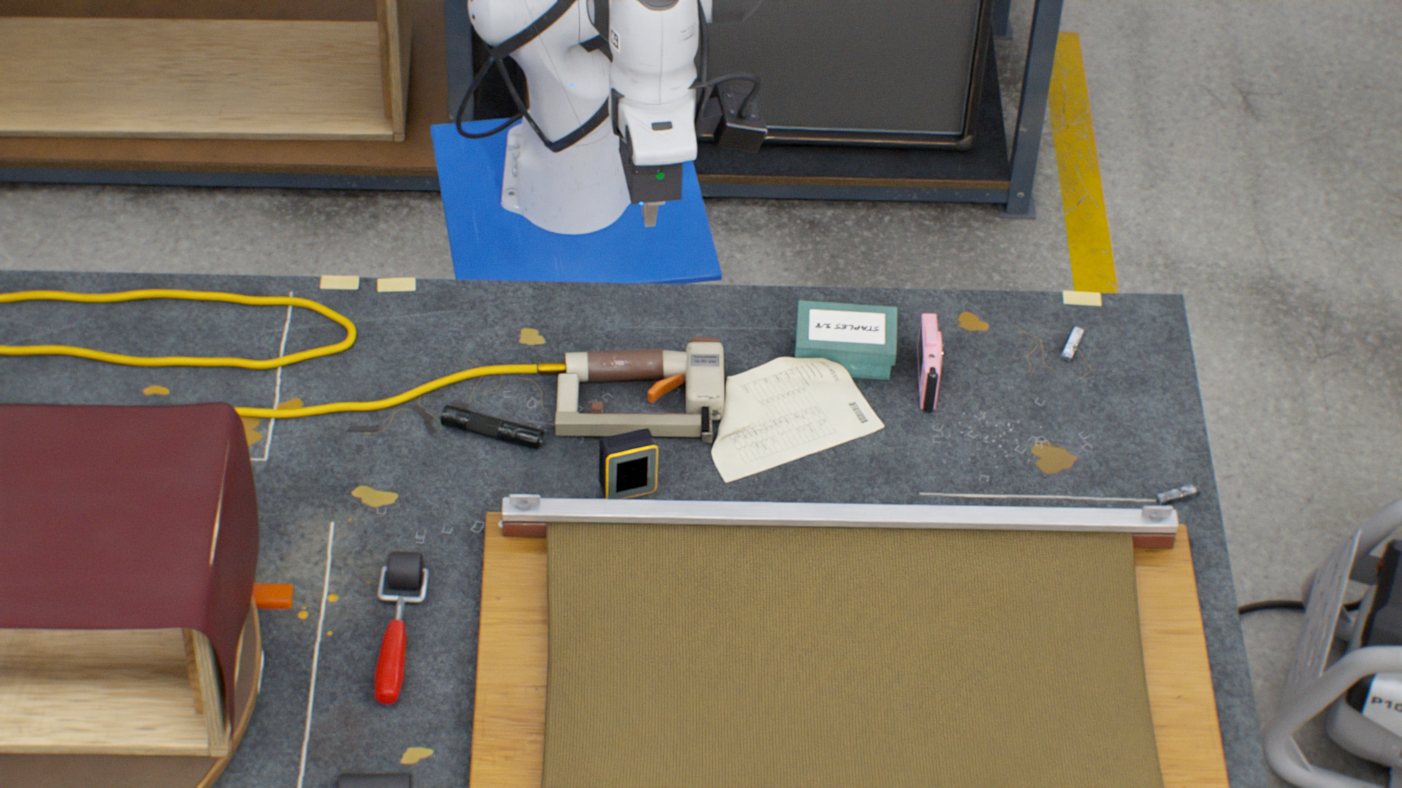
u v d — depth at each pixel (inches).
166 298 134.40
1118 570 122.57
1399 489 174.16
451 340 133.15
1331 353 182.10
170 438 112.55
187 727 114.10
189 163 186.33
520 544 123.62
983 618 120.93
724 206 189.67
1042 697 117.82
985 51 182.28
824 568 121.87
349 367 131.70
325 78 191.41
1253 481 174.19
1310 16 205.91
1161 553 124.57
